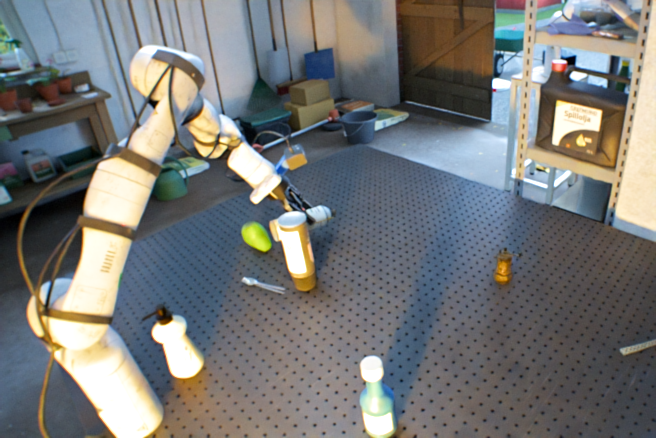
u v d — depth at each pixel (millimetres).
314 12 4690
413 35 4659
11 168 2810
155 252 1210
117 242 602
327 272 1131
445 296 1048
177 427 722
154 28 3451
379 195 1488
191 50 3783
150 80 646
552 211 1379
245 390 804
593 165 1417
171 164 3516
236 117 4392
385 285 1085
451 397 798
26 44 2835
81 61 3088
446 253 1198
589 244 1219
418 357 885
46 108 2592
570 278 1093
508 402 784
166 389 795
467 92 4490
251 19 4087
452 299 1038
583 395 789
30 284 518
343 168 1681
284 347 906
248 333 939
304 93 4196
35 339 1904
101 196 587
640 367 838
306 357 883
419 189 1521
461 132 4242
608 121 1336
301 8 4545
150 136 630
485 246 1226
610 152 1376
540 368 851
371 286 1083
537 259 1166
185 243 1249
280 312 1000
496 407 776
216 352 887
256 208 1426
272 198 1087
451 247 1222
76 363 599
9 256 2524
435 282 1093
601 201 1809
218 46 3978
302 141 4133
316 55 4835
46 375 542
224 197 3190
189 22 3675
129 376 658
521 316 982
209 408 763
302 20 4609
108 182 593
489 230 1292
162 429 717
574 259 1161
